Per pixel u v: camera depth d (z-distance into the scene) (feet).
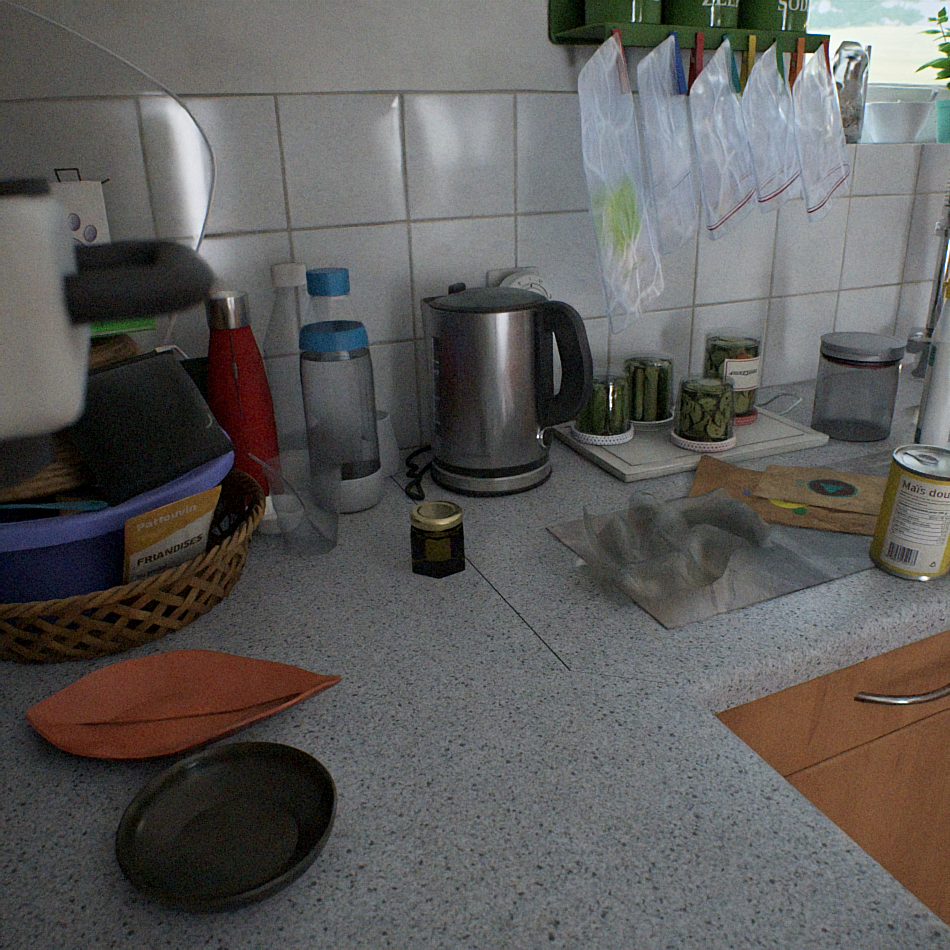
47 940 1.407
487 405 3.060
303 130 3.098
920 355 4.504
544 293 3.540
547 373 3.129
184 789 1.690
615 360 4.033
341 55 3.087
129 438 2.168
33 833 1.642
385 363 3.560
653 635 2.265
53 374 0.521
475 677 2.111
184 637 2.324
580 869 1.532
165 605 2.242
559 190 3.606
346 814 1.680
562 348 3.033
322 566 2.704
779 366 4.483
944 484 2.341
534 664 2.156
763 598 2.410
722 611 2.351
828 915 1.413
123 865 1.446
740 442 3.556
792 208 4.150
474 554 2.752
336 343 2.847
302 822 1.632
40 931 1.424
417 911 1.455
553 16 3.328
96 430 2.115
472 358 3.005
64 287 0.526
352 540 2.879
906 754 2.815
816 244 4.293
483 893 1.488
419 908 1.461
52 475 2.213
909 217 4.498
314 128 3.112
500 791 1.730
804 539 2.757
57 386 0.524
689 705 1.976
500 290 3.144
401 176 3.308
